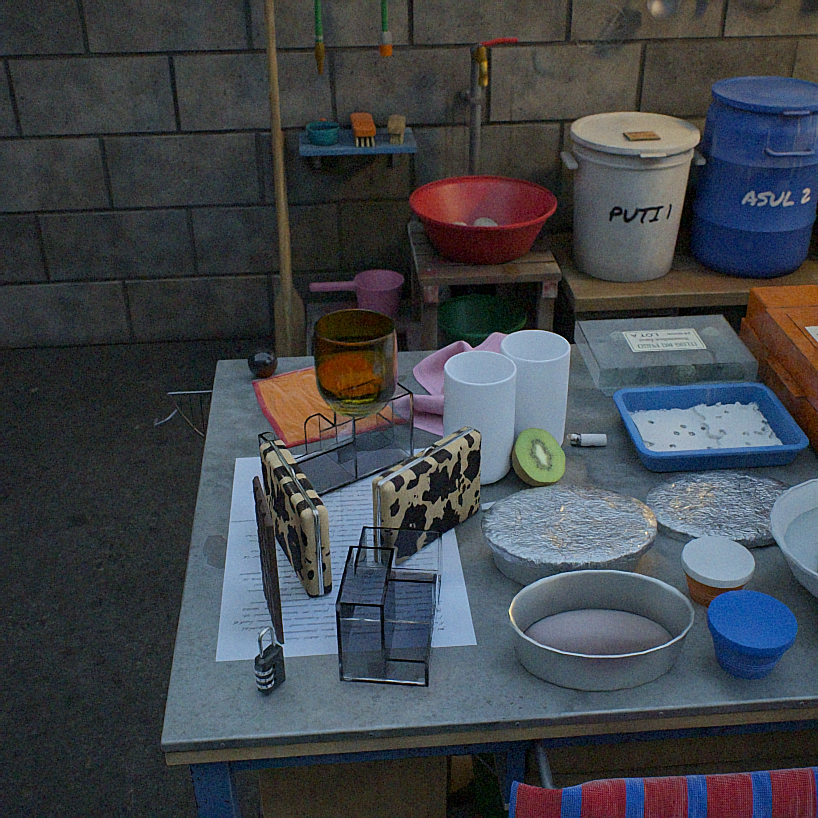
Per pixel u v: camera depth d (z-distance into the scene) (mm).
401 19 2708
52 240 2919
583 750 941
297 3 2667
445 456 966
